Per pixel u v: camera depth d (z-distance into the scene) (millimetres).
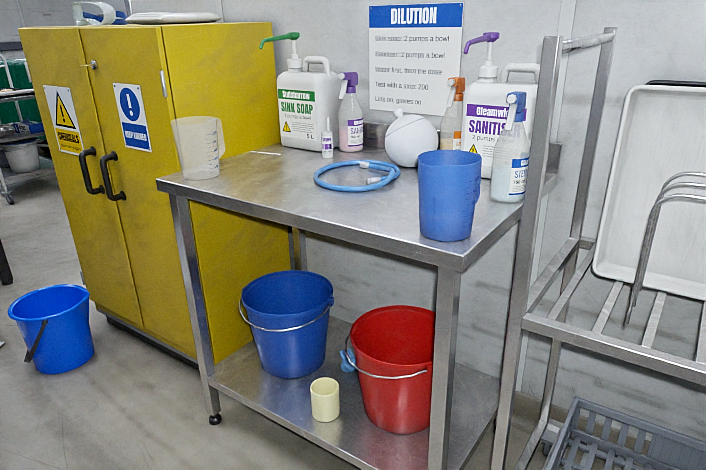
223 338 1840
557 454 1256
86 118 1731
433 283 1721
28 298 2027
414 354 1551
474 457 1572
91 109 1682
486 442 1626
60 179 1999
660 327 1343
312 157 1557
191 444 1644
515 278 945
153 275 1834
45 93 1830
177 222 1426
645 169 1025
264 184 1315
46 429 1717
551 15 1239
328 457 1584
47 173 4627
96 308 2272
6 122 4886
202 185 1318
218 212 1690
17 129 4011
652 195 1031
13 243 3173
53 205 3816
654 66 1155
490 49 1253
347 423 1441
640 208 1050
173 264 1729
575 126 1294
